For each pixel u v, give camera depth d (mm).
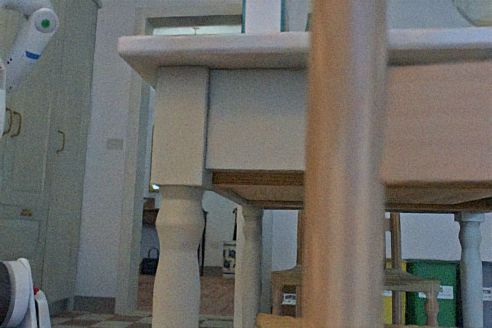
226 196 876
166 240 495
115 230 3154
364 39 173
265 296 2941
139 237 3267
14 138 2419
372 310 175
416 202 1019
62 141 2912
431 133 174
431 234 2879
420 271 2525
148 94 3418
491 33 439
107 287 3103
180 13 3309
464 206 1034
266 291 2945
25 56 1563
